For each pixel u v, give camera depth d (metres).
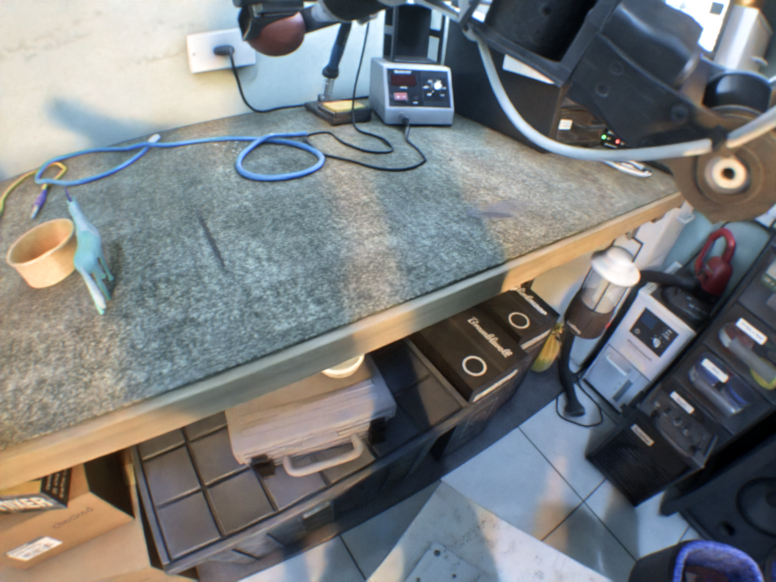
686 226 0.976
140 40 0.486
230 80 0.617
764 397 0.593
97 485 0.481
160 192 0.416
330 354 0.271
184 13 0.496
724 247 0.878
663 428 0.711
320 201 0.402
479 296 0.336
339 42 0.546
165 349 0.241
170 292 0.285
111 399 0.207
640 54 0.131
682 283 0.870
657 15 0.128
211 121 0.635
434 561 0.396
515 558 0.402
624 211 0.444
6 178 0.479
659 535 0.765
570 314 0.727
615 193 0.485
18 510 0.383
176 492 0.530
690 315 0.788
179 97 0.587
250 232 0.353
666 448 0.721
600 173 0.540
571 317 0.725
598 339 1.127
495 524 0.440
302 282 0.302
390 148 0.534
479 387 0.712
